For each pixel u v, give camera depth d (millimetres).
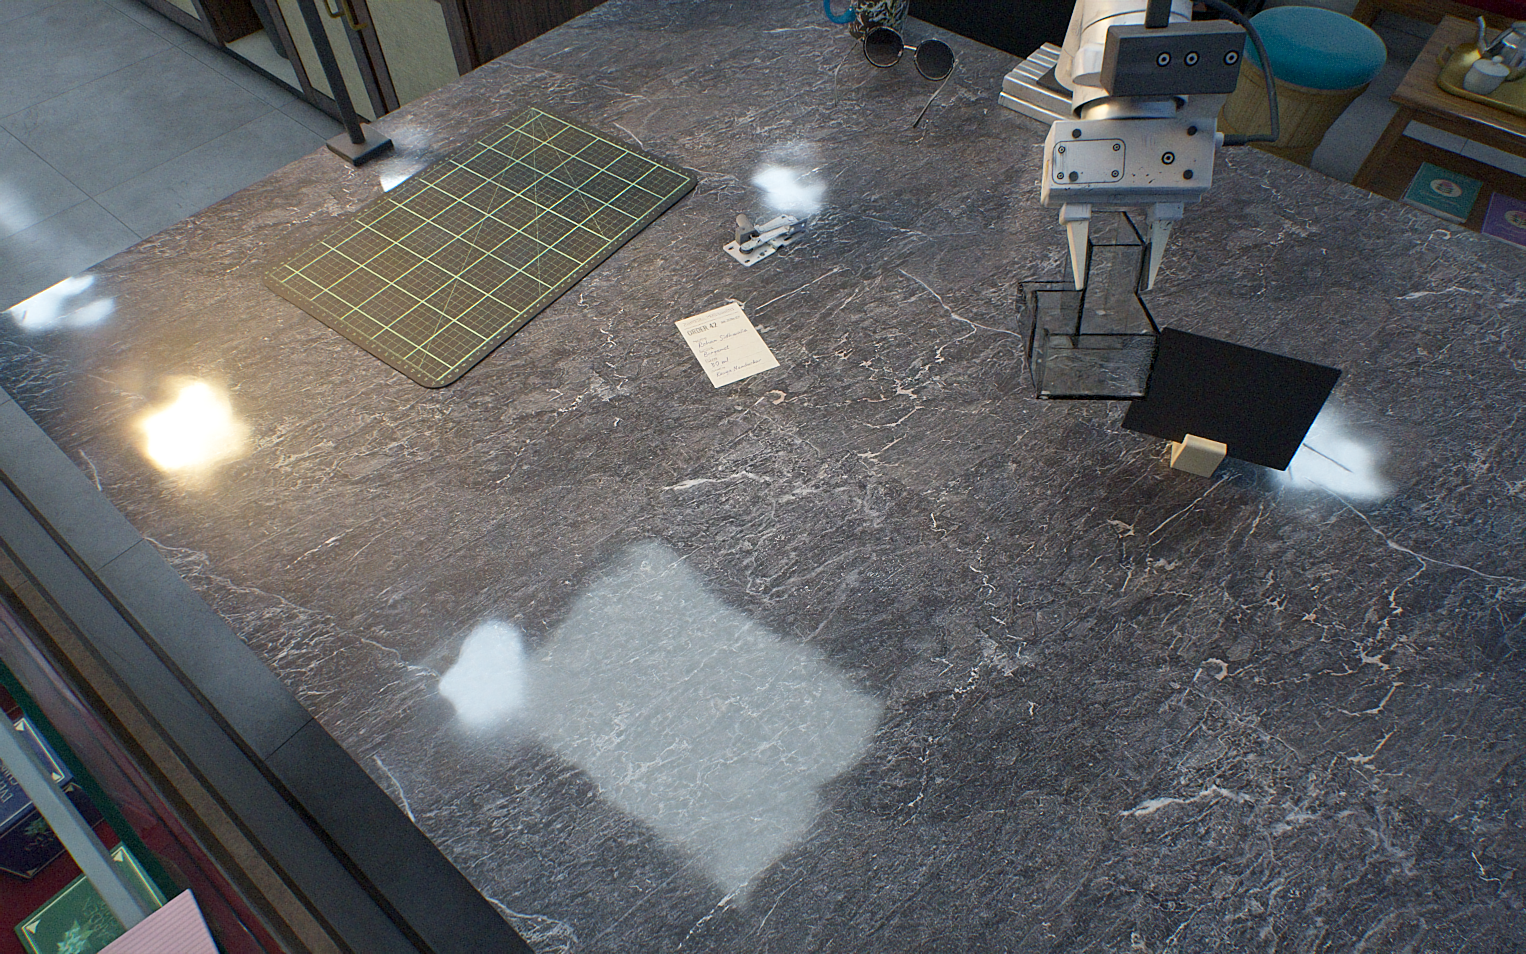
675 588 746
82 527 1818
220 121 2714
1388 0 2607
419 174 1088
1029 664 708
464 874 608
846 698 689
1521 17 2435
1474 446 851
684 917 594
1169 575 760
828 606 737
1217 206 1075
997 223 1049
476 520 785
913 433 852
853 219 1050
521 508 793
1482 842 630
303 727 1570
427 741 664
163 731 951
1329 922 597
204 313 939
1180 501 807
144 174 2547
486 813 633
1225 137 597
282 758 1537
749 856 618
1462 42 2202
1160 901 604
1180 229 1047
